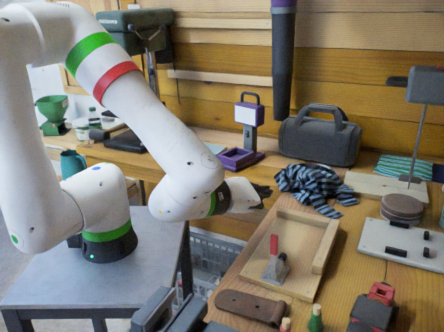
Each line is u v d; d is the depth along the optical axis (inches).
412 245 39.18
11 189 30.15
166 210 33.39
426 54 54.14
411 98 32.74
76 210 34.77
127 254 41.21
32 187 30.57
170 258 40.70
